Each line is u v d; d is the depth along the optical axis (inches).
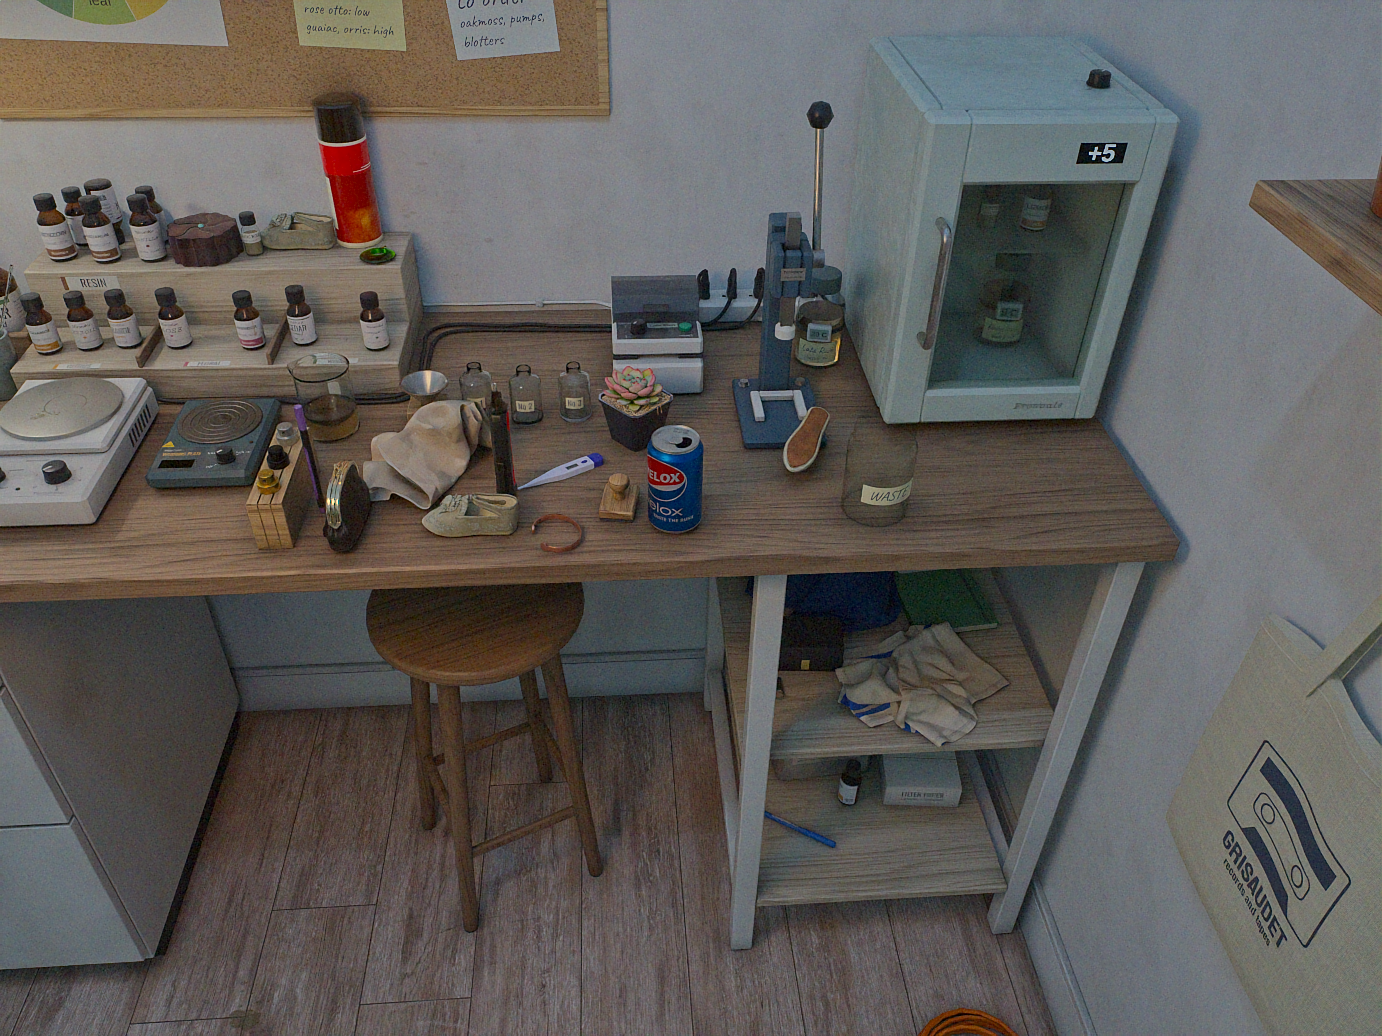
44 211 58.08
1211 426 49.62
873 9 59.03
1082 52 56.09
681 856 78.08
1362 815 38.23
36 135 59.73
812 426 54.38
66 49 56.73
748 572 50.08
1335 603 41.42
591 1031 68.00
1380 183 31.21
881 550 50.04
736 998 69.87
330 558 48.82
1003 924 72.82
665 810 81.17
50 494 49.11
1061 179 49.51
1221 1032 50.39
